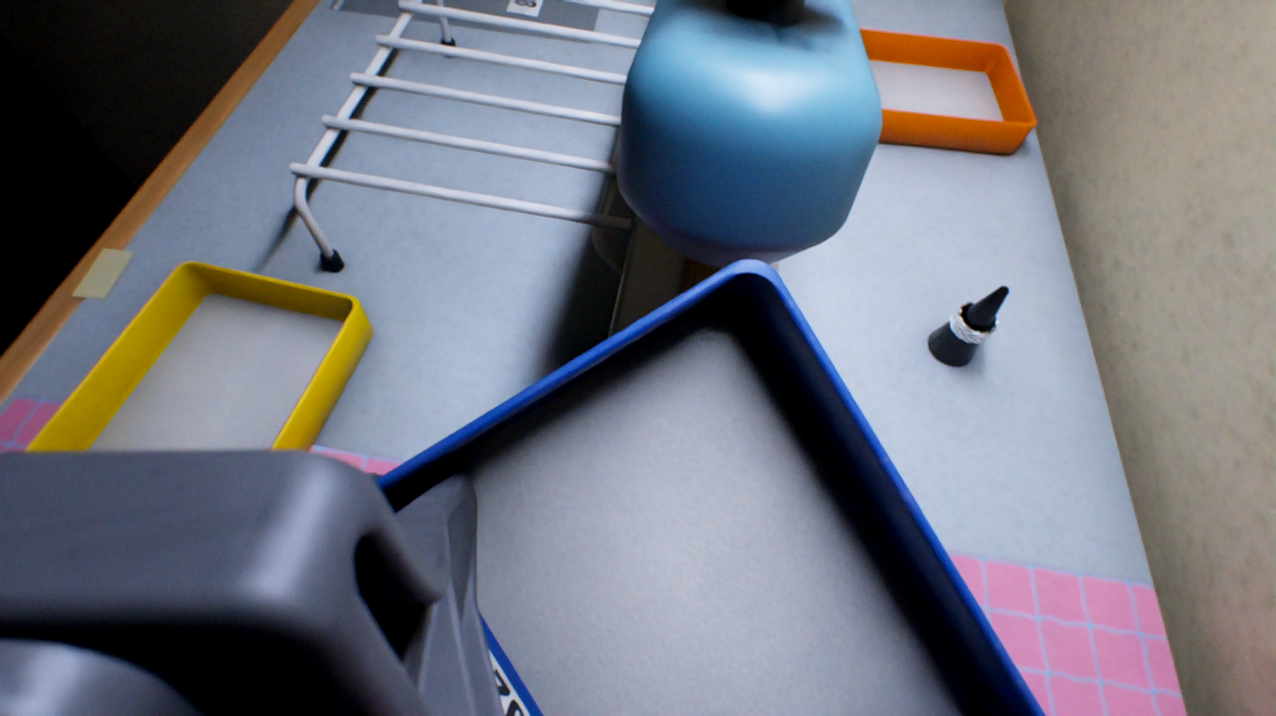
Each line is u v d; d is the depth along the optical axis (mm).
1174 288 355
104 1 779
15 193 1424
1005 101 498
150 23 797
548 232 405
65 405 287
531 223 408
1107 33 455
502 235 401
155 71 862
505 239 400
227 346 337
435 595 56
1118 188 415
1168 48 392
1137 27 424
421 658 98
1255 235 311
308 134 434
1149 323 369
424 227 399
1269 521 280
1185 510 324
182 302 340
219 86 868
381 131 344
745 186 159
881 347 380
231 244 380
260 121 436
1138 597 313
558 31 405
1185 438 331
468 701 95
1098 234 428
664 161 163
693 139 154
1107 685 290
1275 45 317
